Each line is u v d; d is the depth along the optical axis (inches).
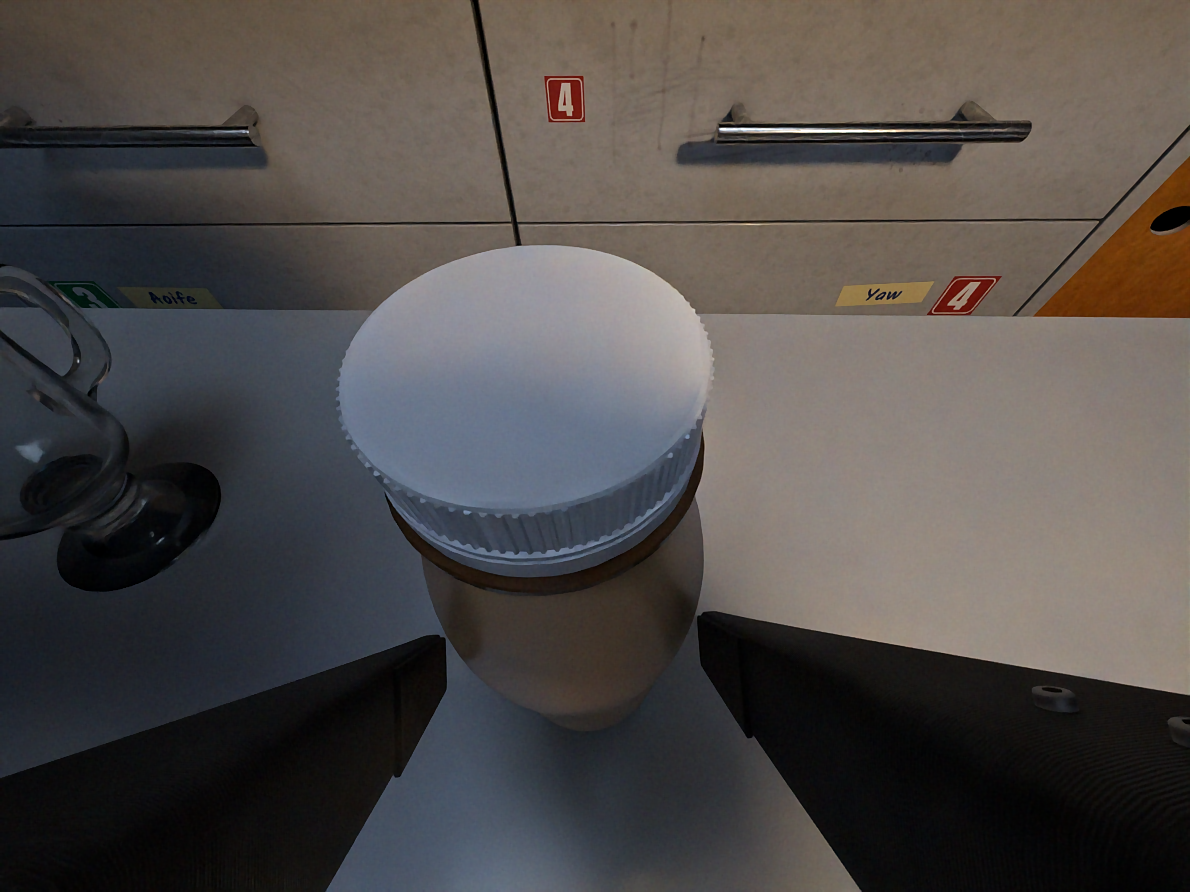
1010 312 17.80
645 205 14.24
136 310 12.77
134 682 7.40
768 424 10.39
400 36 10.85
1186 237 17.67
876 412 10.58
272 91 11.74
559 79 11.52
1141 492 9.35
